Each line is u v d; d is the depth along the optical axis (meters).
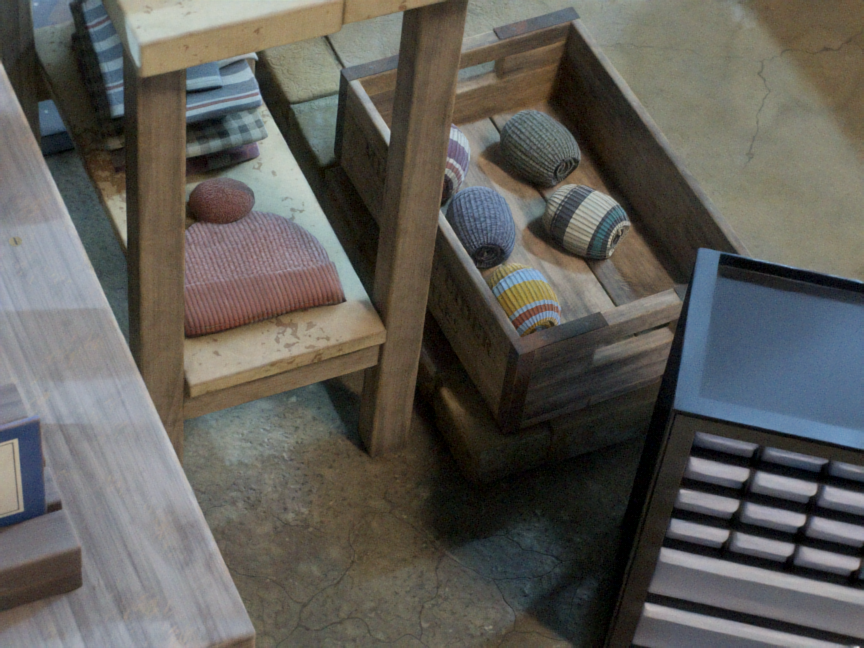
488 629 2.080
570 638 2.082
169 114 1.705
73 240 1.385
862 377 1.818
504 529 2.154
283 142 2.165
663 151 2.245
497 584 2.113
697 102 2.470
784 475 1.811
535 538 2.150
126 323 2.272
